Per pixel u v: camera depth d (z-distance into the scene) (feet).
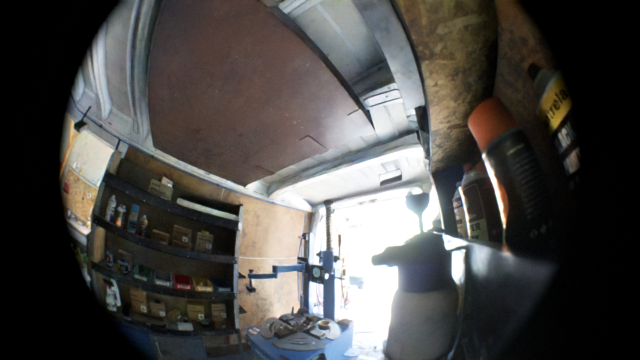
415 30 0.299
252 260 3.924
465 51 0.289
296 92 1.180
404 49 0.372
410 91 0.533
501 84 0.303
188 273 2.177
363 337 4.647
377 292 11.819
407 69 0.443
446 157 1.008
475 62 0.306
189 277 2.037
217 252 2.674
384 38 0.352
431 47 0.336
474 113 0.339
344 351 1.992
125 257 0.873
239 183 3.104
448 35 0.267
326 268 2.930
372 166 3.735
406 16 0.263
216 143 1.779
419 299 0.332
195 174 3.032
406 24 0.282
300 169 3.994
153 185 1.828
